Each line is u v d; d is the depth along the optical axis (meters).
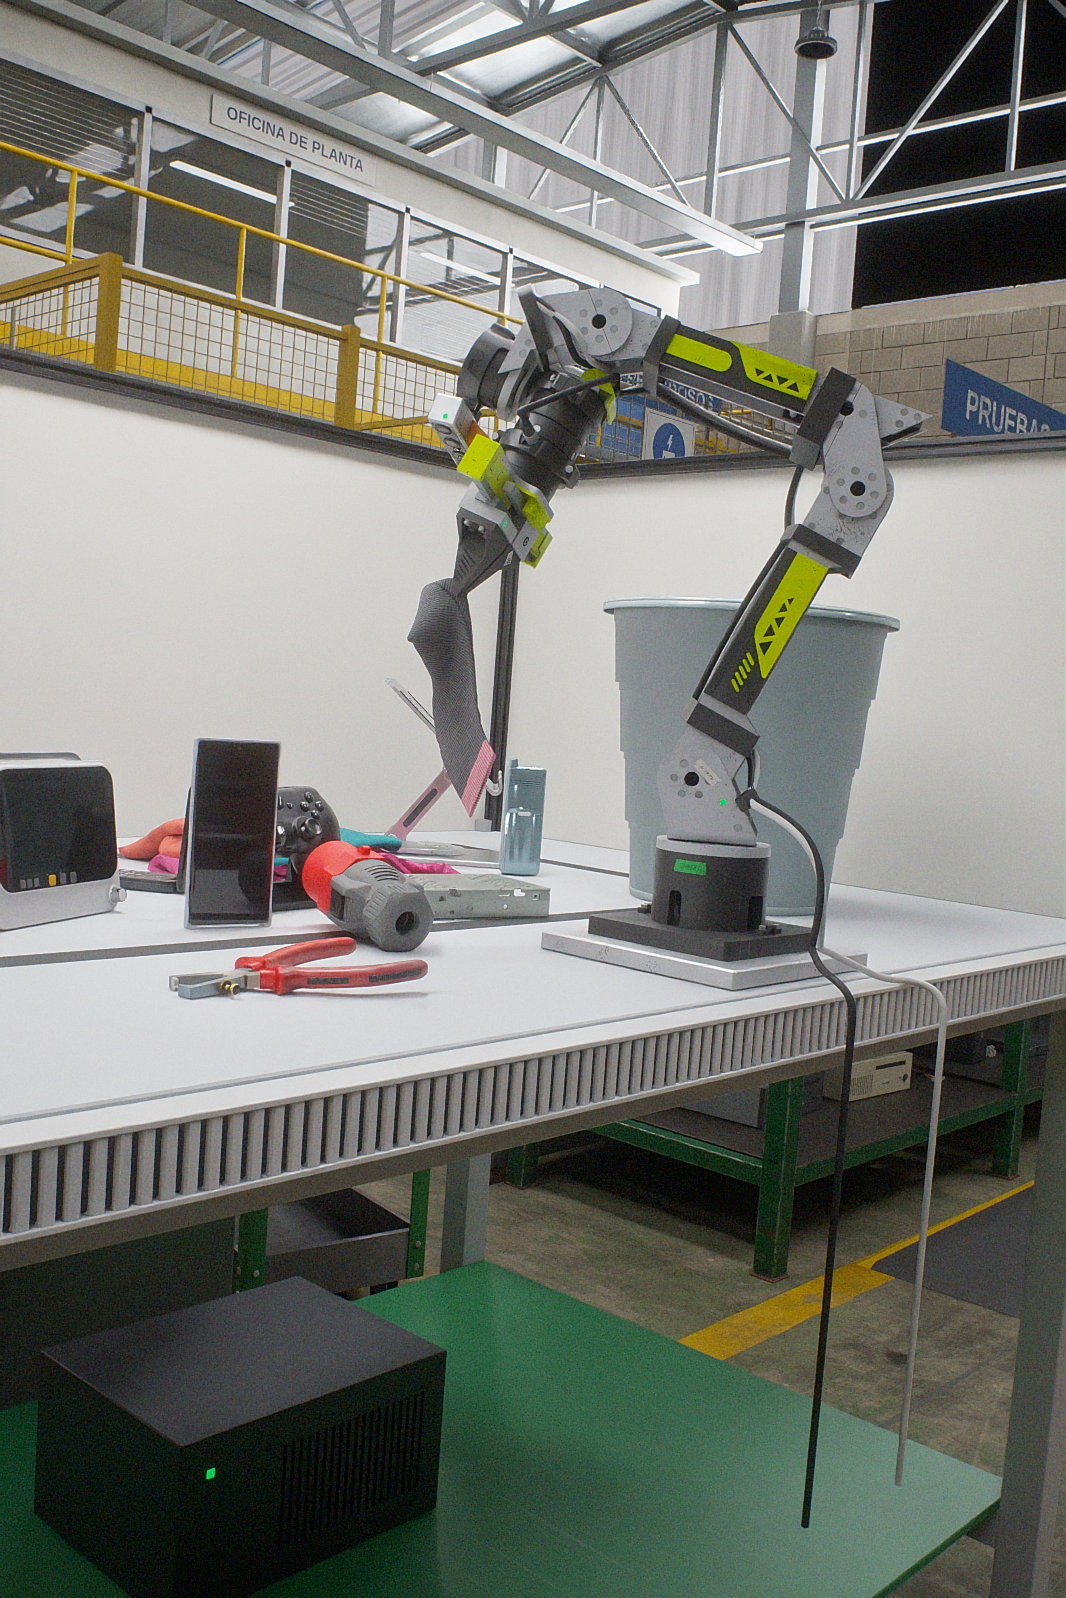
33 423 1.691
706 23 13.897
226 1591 1.372
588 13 9.518
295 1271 2.475
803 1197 3.450
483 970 1.107
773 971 1.129
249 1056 0.800
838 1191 1.091
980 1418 2.380
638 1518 1.582
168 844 1.549
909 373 12.732
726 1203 3.370
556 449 1.195
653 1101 1.030
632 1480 1.662
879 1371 2.535
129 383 1.755
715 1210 3.317
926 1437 2.304
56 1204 0.652
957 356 12.429
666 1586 1.459
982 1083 4.708
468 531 1.204
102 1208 0.666
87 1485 1.429
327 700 2.046
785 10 13.298
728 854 1.177
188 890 1.192
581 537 2.186
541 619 2.240
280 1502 1.412
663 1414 1.826
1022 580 1.723
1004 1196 3.536
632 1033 0.941
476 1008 0.969
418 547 2.142
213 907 1.204
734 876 1.179
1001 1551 1.669
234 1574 1.378
